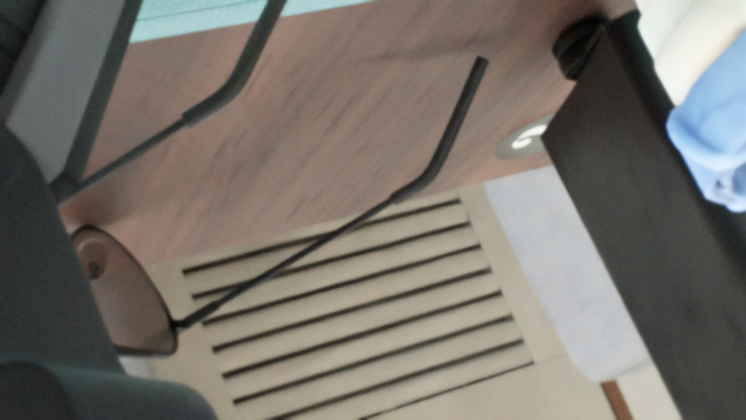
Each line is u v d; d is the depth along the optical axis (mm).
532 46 535
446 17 481
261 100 483
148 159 491
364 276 2802
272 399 2602
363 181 598
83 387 85
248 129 501
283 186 566
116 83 430
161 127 471
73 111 116
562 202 1603
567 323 1629
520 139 627
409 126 560
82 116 116
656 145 488
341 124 531
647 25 285
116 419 85
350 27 458
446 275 2834
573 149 548
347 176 584
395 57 494
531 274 1658
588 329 1608
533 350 2831
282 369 2632
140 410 87
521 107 591
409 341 2747
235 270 2680
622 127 508
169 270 2634
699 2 264
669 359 531
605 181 533
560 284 1625
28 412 84
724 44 260
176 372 2560
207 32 423
